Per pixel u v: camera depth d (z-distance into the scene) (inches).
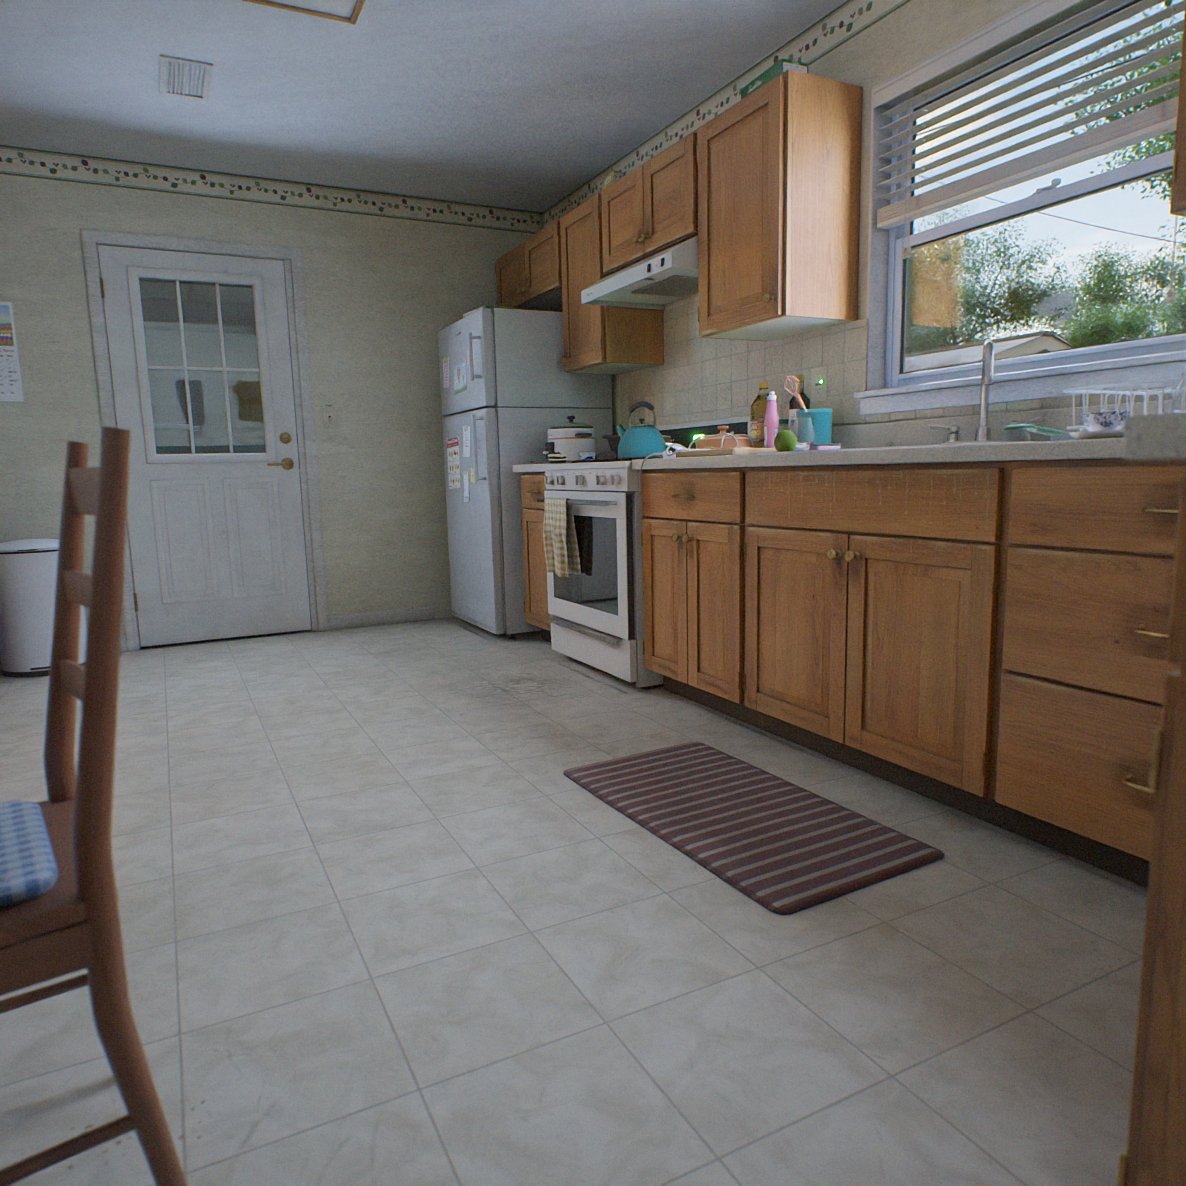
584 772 95.60
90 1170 42.49
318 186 178.03
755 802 85.74
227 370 174.75
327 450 185.45
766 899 66.77
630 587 128.09
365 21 114.92
